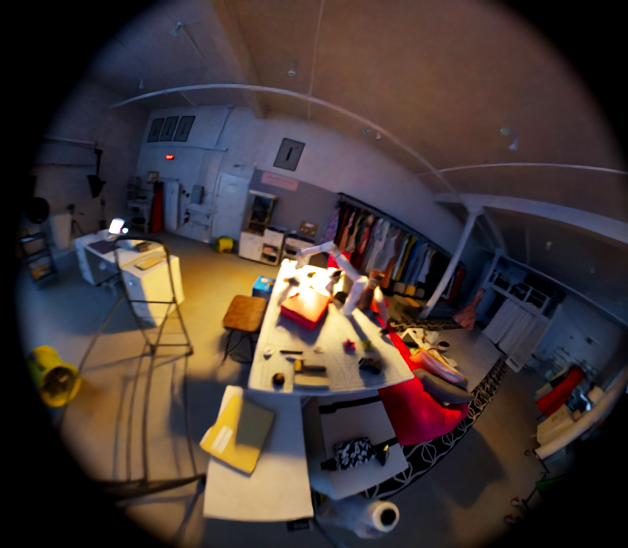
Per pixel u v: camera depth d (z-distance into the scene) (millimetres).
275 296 1097
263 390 444
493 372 1808
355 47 534
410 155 2754
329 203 3662
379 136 2388
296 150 2910
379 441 474
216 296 1879
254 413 404
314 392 517
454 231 4832
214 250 3156
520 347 2286
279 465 234
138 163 1487
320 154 3070
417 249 4249
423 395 814
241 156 2671
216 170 2639
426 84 754
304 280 1539
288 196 3391
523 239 2228
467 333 3688
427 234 4620
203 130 1994
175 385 598
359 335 1008
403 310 3904
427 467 429
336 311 1211
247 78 962
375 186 3656
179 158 2099
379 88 1165
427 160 2576
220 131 2152
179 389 595
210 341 1214
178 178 2343
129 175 1366
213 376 903
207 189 2776
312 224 3797
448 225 4648
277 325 832
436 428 544
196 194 2640
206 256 2739
